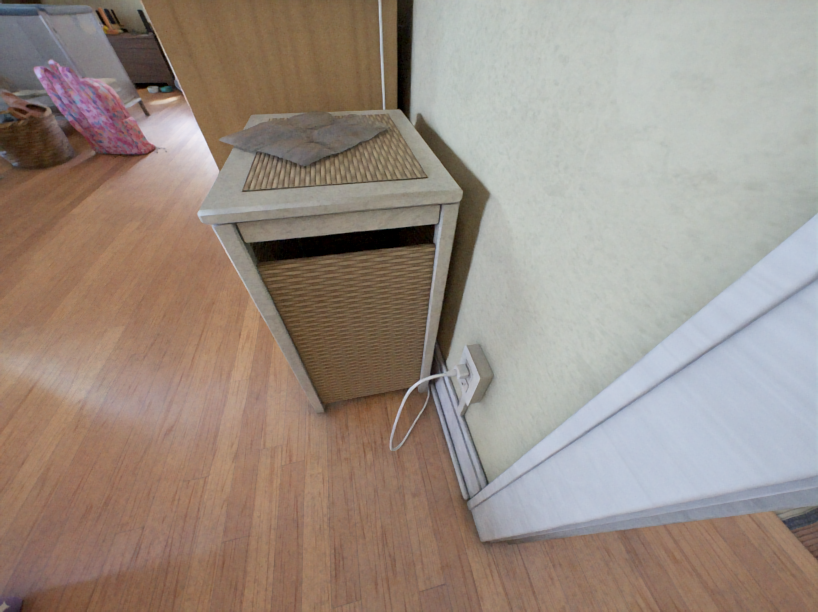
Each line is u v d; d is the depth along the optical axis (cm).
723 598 55.6
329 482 67.7
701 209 16.1
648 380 18.1
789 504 17.0
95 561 57.6
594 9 20.6
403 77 74.7
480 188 41.7
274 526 61.9
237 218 33.7
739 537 62.0
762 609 54.6
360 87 66.5
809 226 10.9
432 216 40.4
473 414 59.1
